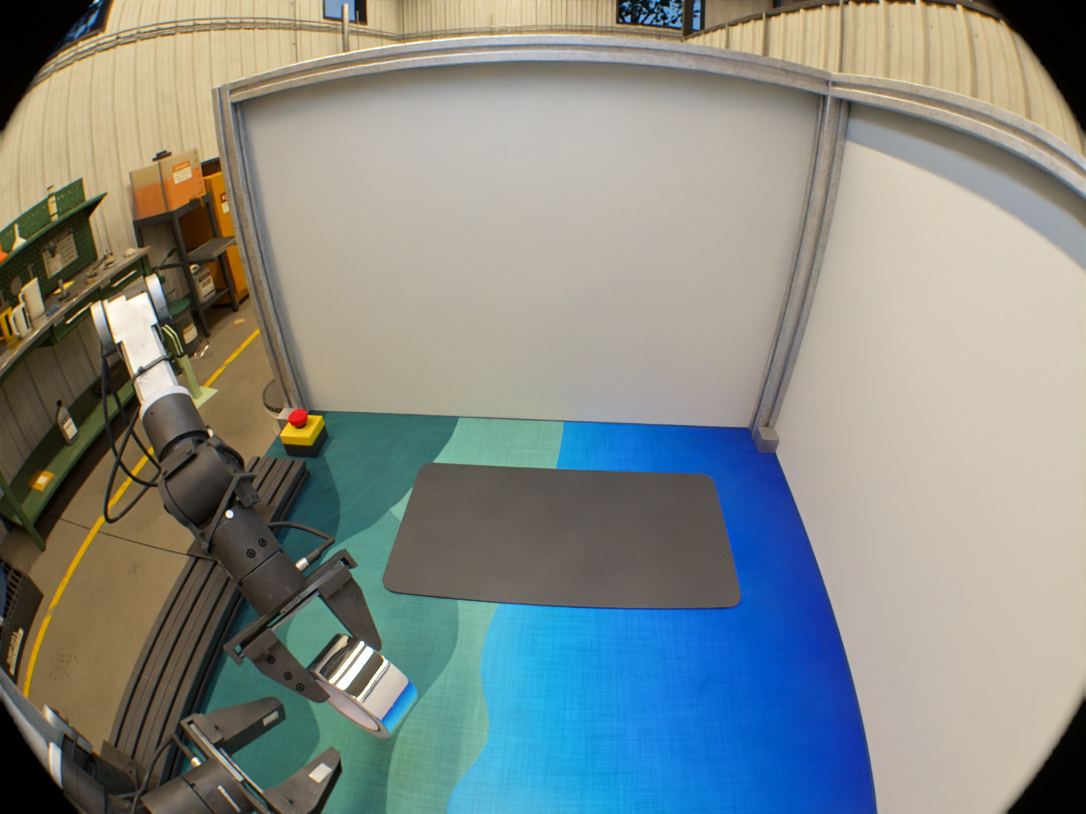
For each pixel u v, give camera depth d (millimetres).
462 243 812
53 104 1378
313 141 705
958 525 400
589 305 867
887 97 427
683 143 686
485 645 632
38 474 1743
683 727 532
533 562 740
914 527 481
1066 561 226
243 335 3242
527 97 661
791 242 762
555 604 681
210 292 3282
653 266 814
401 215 785
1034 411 295
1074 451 236
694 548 756
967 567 374
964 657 343
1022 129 214
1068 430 246
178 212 2698
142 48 2083
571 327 896
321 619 649
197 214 3147
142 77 2254
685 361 921
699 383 948
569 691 579
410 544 763
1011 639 278
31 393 1900
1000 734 237
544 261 823
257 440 2311
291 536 769
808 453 793
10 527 1591
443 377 979
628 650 625
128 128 2340
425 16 7051
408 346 940
